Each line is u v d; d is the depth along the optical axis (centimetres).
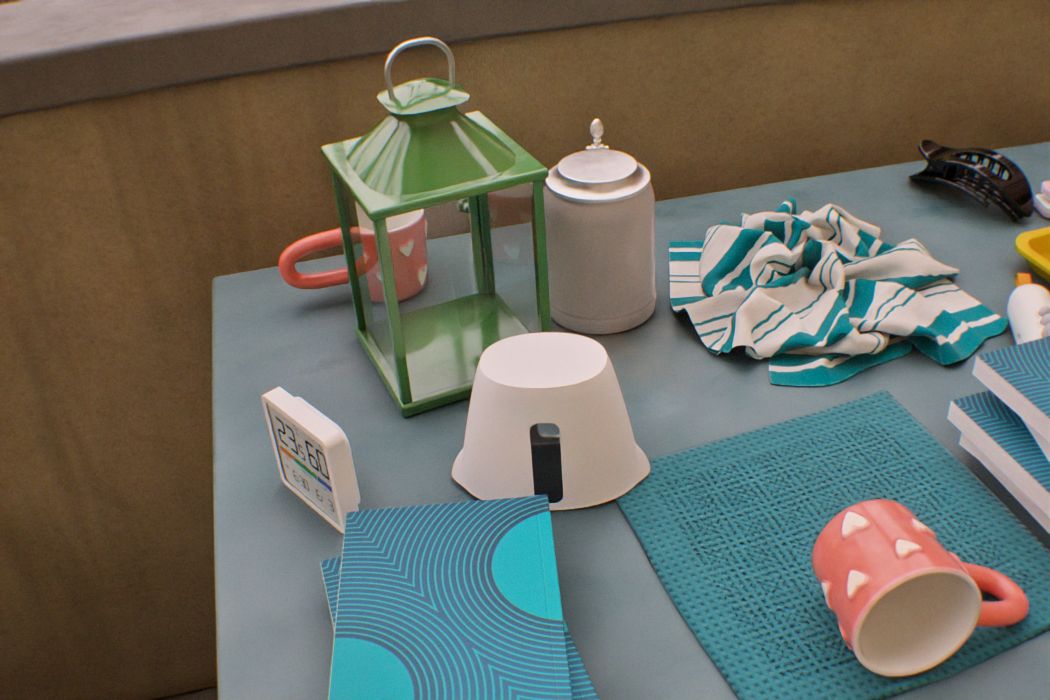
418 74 110.5
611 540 69.7
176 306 118.0
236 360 89.6
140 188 109.5
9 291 111.9
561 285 88.3
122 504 130.9
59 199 107.9
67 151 105.4
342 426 81.3
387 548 63.8
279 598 67.0
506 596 60.1
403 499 74.1
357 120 111.6
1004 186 100.8
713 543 68.6
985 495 70.5
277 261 118.2
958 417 71.9
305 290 98.5
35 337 115.6
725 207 107.5
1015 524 68.1
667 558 67.7
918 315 86.8
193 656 148.1
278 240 116.8
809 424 77.9
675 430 78.7
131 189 109.3
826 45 120.1
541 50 112.3
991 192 102.4
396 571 62.1
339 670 56.3
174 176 109.8
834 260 89.8
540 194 76.5
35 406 120.3
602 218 83.4
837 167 129.7
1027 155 114.7
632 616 64.2
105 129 105.2
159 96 104.8
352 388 85.3
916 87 126.1
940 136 130.9
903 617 61.3
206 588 141.8
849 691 58.3
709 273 94.3
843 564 58.4
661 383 83.5
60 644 140.9
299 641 64.0
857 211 105.4
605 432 69.7
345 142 81.5
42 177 106.1
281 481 76.4
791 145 126.4
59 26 104.4
